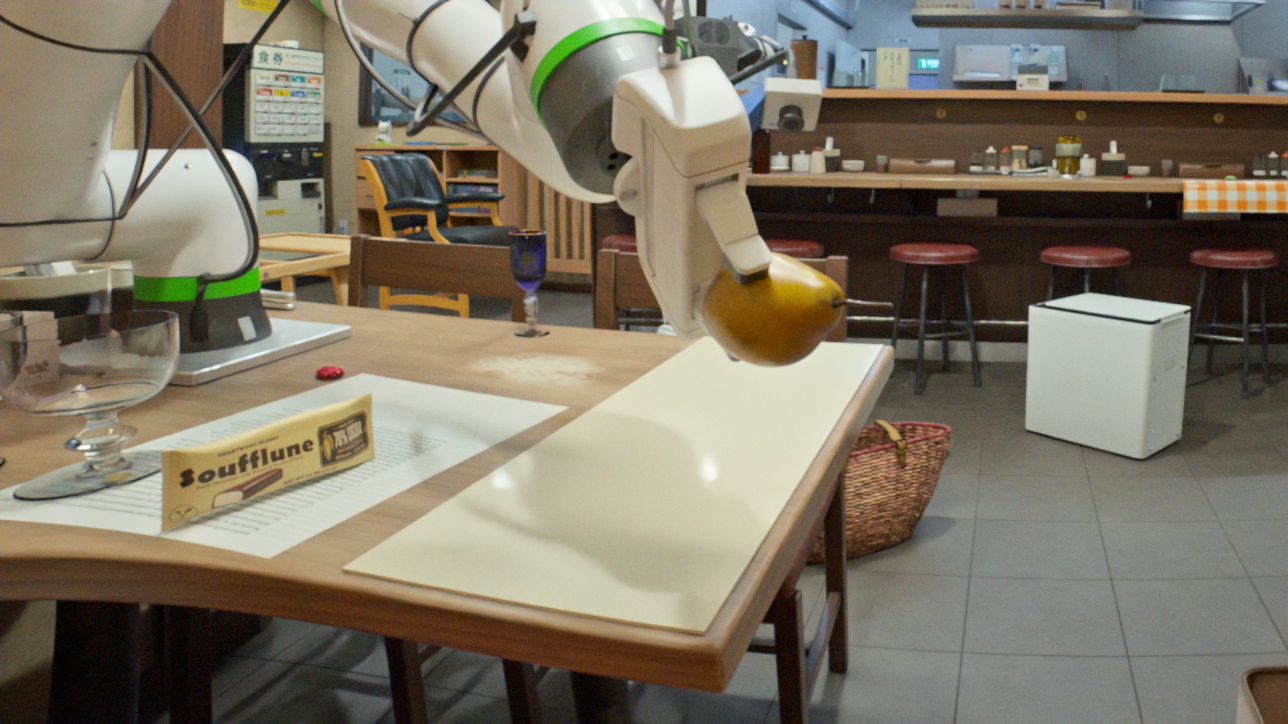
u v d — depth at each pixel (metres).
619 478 0.608
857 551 1.780
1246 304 3.006
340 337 0.955
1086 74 6.130
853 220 3.397
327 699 1.128
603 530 0.516
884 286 3.599
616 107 0.418
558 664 0.401
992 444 2.550
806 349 0.415
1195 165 3.318
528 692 0.985
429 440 0.652
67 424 0.618
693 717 1.177
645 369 0.932
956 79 5.951
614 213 3.483
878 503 1.789
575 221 4.806
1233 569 1.696
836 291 0.403
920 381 3.075
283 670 1.186
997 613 1.549
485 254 1.403
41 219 0.664
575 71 0.467
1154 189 2.972
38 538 0.445
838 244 3.609
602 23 0.485
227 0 4.200
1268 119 3.439
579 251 4.889
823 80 7.950
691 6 2.776
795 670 0.956
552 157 0.600
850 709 1.225
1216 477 2.239
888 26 8.994
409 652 1.006
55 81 0.602
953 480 2.258
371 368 0.848
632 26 0.491
